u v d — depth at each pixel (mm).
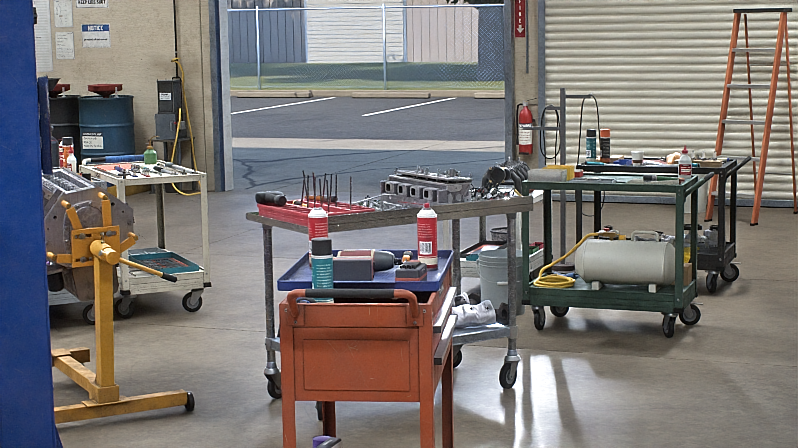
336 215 6495
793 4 13066
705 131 13496
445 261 5109
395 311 4408
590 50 13763
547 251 8823
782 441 6229
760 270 10231
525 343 8139
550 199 8771
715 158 9386
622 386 7179
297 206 6801
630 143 13749
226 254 11339
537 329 8488
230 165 15477
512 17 13990
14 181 5400
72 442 6410
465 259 9413
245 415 6789
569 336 8292
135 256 9582
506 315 7216
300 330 4451
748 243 11394
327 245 4525
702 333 8304
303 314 4436
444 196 6861
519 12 14010
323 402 5231
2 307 5449
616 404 6857
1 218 5406
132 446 6334
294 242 11867
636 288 8339
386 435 6426
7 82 5347
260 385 7330
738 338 8163
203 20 15206
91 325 8828
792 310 8880
